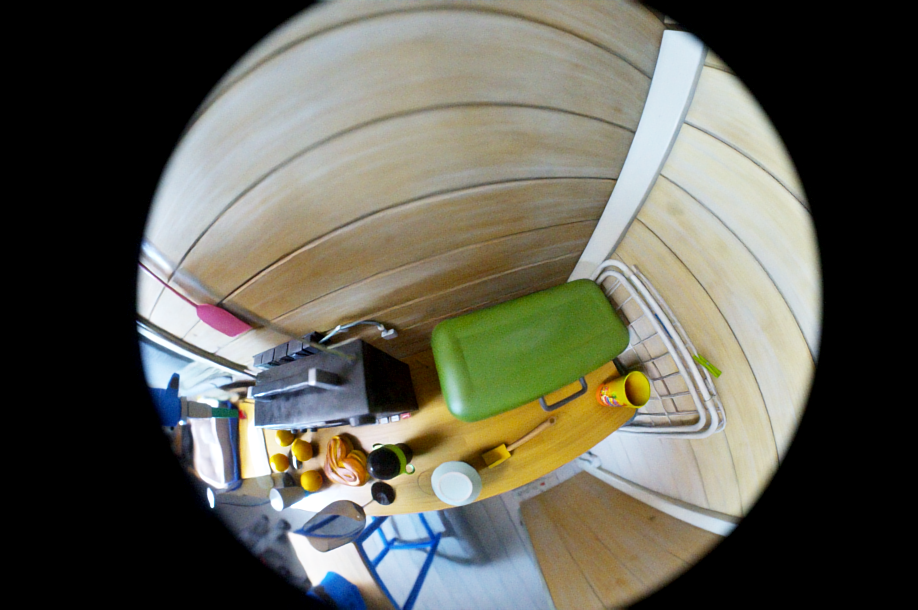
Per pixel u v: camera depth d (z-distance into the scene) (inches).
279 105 2.13
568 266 21.14
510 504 29.60
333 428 13.48
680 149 5.60
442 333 12.71
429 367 17.58
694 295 8.59
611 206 13.10
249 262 6.04
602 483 23.52
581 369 11.00
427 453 13.00
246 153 2.55
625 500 15.27
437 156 7.19
